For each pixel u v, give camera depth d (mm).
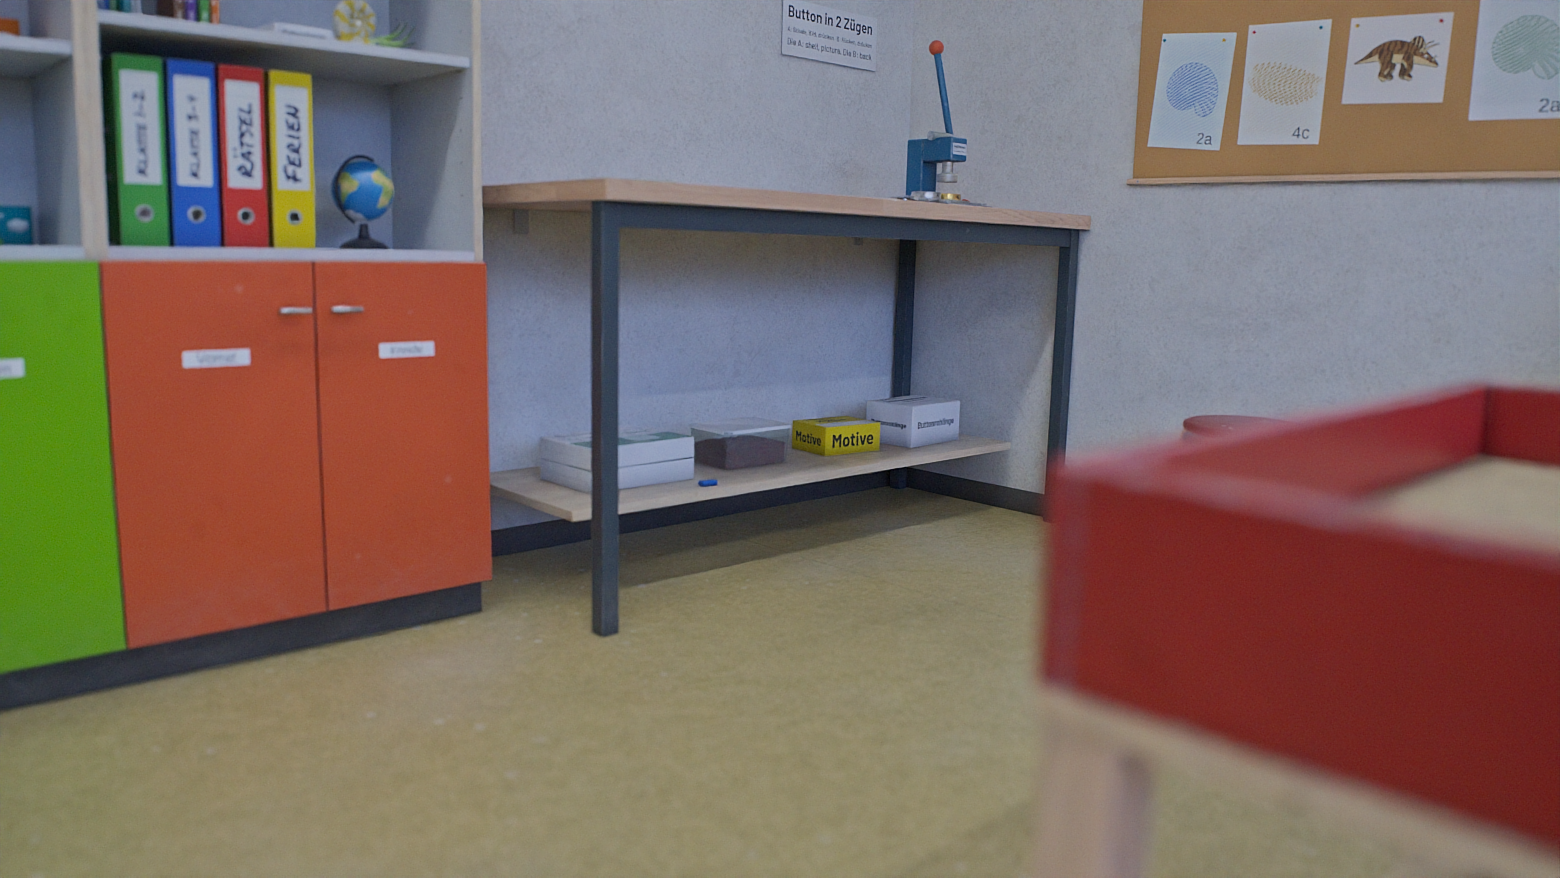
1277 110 2789
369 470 2142
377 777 1635
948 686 2054
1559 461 1099
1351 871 1435
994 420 3536
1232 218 2917
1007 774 1705
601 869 1411
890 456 3132
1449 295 2554
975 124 3482
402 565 2214
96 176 1774
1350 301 2719
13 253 1709
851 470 2956
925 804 1605
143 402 1852
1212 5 2884
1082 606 616
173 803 1531
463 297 2227
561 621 2357
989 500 3573
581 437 2685
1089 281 3244
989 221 2892
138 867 1366
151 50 2025
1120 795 623
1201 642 566
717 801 1599
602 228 2135
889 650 2236
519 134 2723
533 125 2746
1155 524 579
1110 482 596
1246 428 762
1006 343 3476
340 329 2066
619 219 2158
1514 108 2405
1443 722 484
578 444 2587
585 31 2808
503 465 2818
